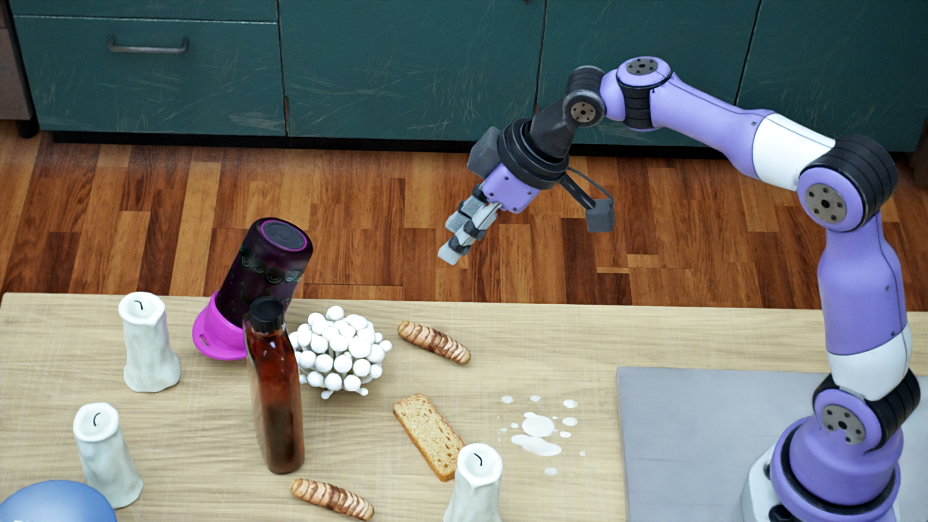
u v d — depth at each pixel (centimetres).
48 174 301.1
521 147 130.1
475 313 163.0
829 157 114.2
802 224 301.3
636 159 311.8
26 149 305.6
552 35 277.5
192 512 144.6
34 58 280.5
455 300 283.6
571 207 301.6
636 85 123.9
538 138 129.2
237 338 153.0
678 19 274.9
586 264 291.3
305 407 153.5
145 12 272.4
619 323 163.0
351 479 147.9
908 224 302.6
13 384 153.8
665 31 277.0
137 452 148.9
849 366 123.1
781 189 307.8
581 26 275.9
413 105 290.7
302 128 295.2
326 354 154.1
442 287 285.6
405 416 151.7
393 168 306.8
